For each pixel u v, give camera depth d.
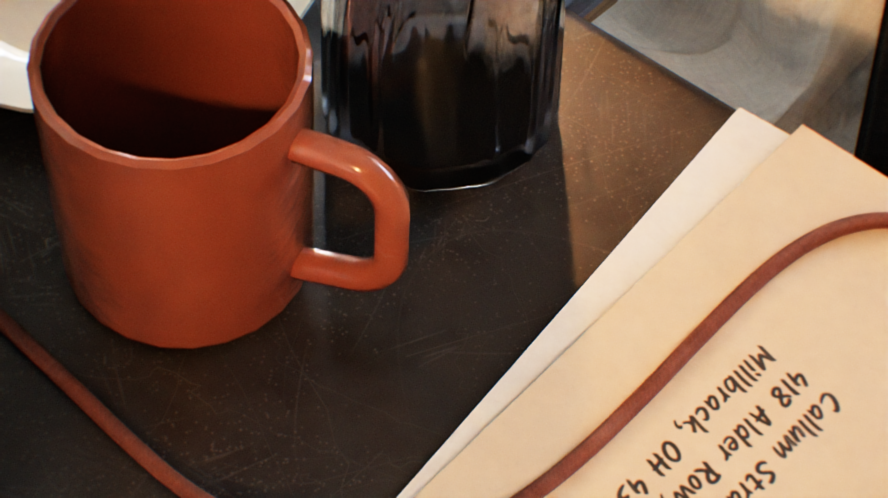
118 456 0.645
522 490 0.615
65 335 0.671
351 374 0.666
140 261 0.628
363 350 0.672
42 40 0.618
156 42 0.662
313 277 0.660
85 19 0.637
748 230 0.682
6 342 0.668
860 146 0.989
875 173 0.699
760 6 1.050
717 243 0.678
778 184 0.694
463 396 0.663
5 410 0.653
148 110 0.685
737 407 0.641
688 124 0.734
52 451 0.645
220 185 0.603
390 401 0.661
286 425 0.654
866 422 0.640
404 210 0.620
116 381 0.661
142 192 0.600
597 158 0.723
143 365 0.665
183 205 0.605
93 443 0.647
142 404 0.656
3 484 0.638
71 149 0.598
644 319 0.659
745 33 1.089
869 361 0.653
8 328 0.665
